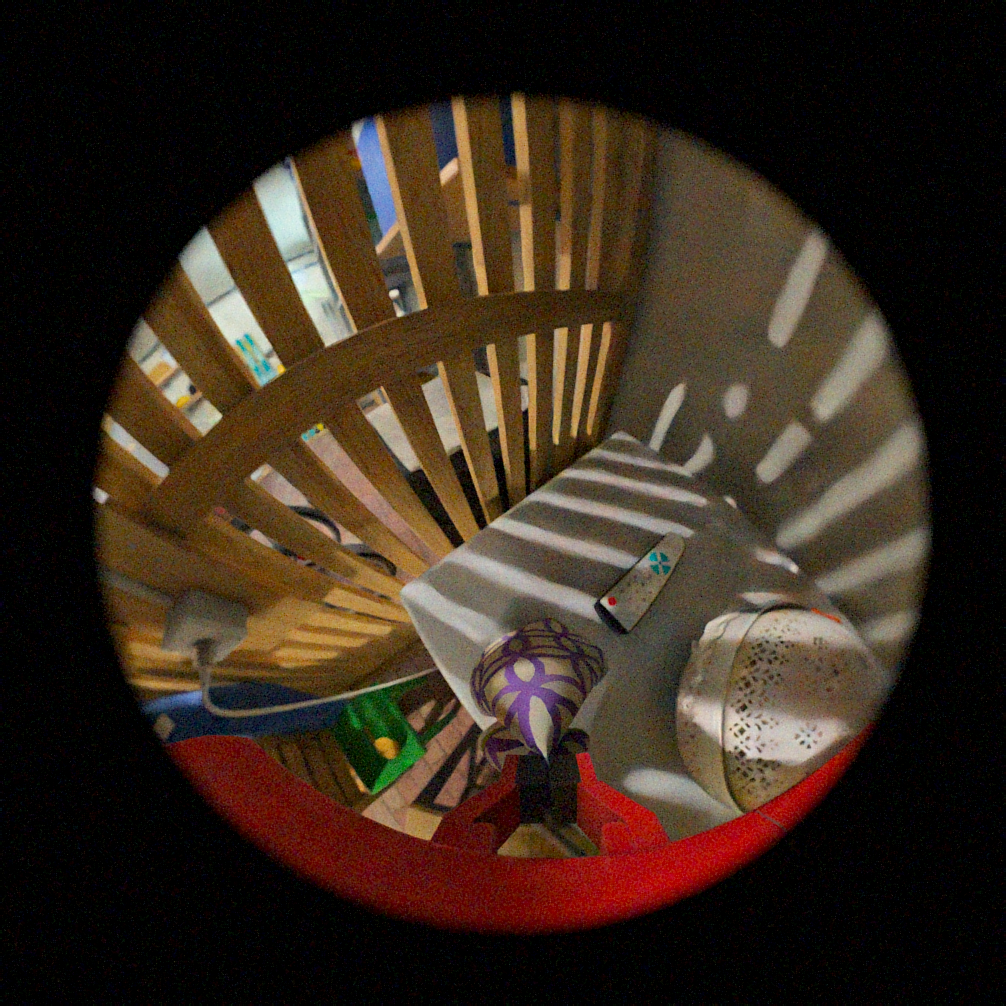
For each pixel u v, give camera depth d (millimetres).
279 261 62
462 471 464
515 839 169
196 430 89
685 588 263
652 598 245
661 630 237
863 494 128
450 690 849
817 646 65
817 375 137
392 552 390
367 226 83
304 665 383
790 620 98
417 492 498
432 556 1262
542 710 74
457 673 233
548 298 219
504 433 394
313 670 424
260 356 1357
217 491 112
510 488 540
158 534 66
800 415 193
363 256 101
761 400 242
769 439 264
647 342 362
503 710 88
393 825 418
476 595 291
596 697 204
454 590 297
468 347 214
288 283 79
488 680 133
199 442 82
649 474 391
